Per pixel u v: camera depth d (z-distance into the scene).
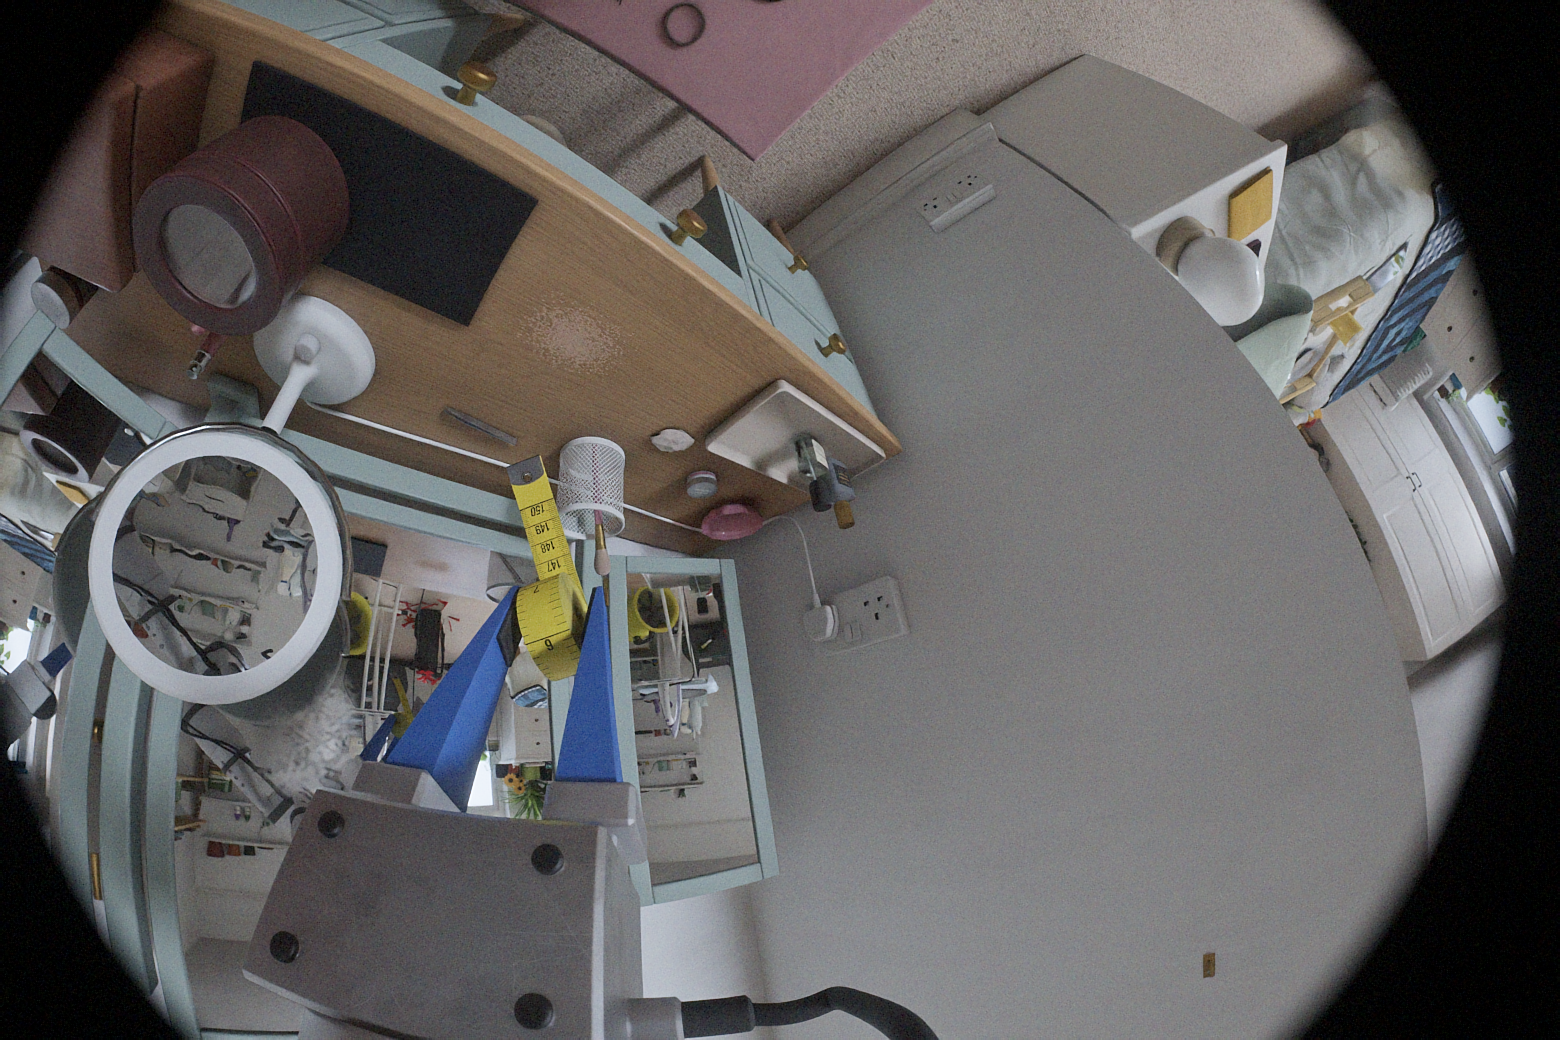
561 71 0.558
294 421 0.344
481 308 0.304
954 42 0.545
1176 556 0.342
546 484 0.203
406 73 0.164
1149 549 0.366
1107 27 0.425
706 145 0.759
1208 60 0.385
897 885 0.437
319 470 0.262
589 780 0.093
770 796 0.618
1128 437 0.407
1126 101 0.440
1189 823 0.244
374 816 0.057
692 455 0.544
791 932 0.502
